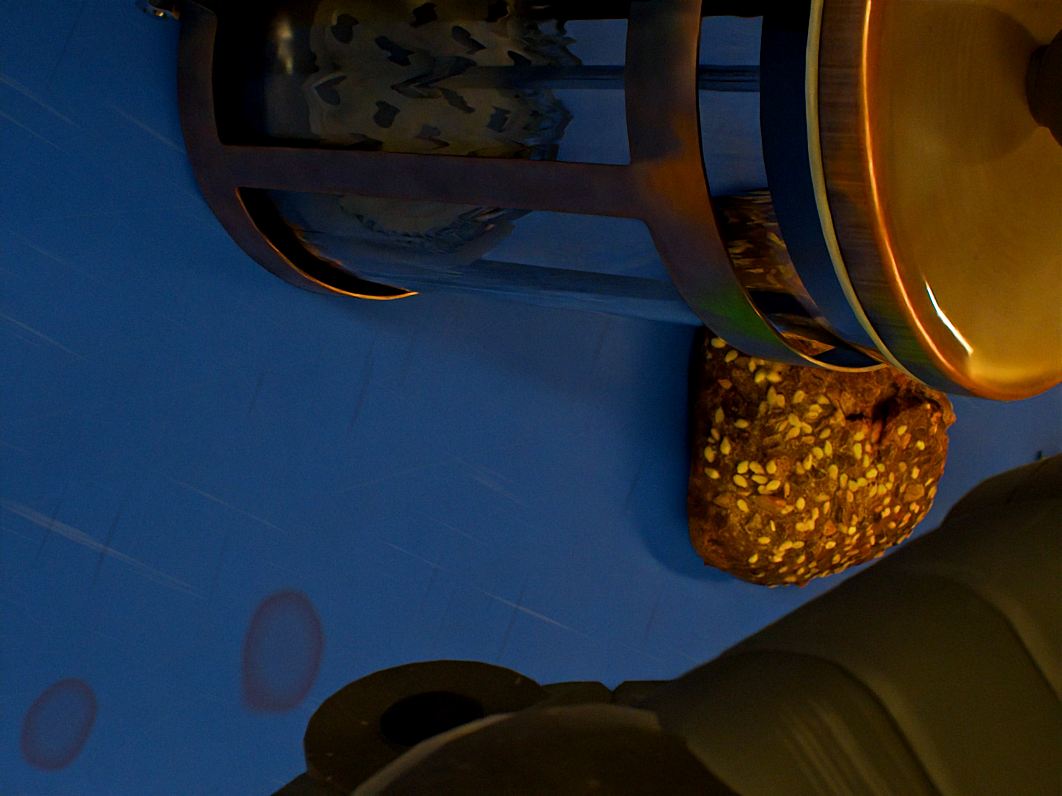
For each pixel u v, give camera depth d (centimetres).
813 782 7.9
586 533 47.8
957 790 8.1
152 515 37.8
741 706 8.2
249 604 40.0
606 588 48.7
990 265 27.8
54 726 36.6
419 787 7.9
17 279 34.8
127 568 37.5
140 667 38.0
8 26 33.9
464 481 44.4
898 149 25.6
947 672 8.3
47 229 35.2
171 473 38.1
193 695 39.1
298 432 40.4
